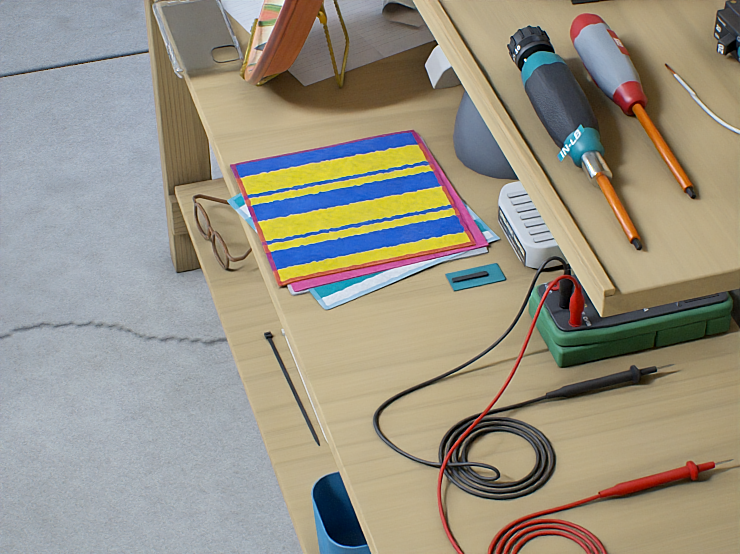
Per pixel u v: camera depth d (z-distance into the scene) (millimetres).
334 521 1991
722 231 1216
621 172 1266
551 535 1499
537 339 1680
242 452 2330
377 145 1898
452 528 1506
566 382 1636
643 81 1349
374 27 2080
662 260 1194
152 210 2709
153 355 2470
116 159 2805
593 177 1242
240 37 2067
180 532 2229
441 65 1869
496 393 1626
